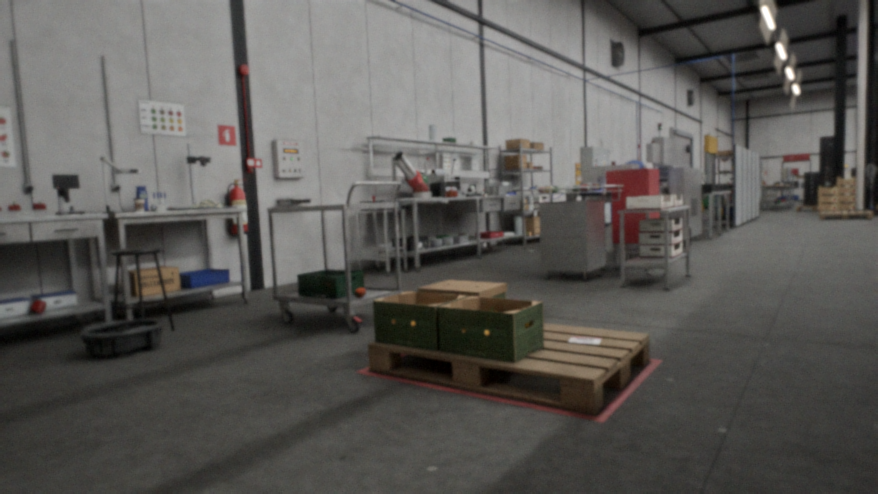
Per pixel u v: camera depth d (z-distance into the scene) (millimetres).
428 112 8308
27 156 4182
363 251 7192
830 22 17252
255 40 5811
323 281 3948
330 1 6667
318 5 6513
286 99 6149
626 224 6022
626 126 16269
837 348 2867
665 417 2093
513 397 2350
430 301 2998
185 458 1930
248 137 5752
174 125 5101
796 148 31229
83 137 4489
